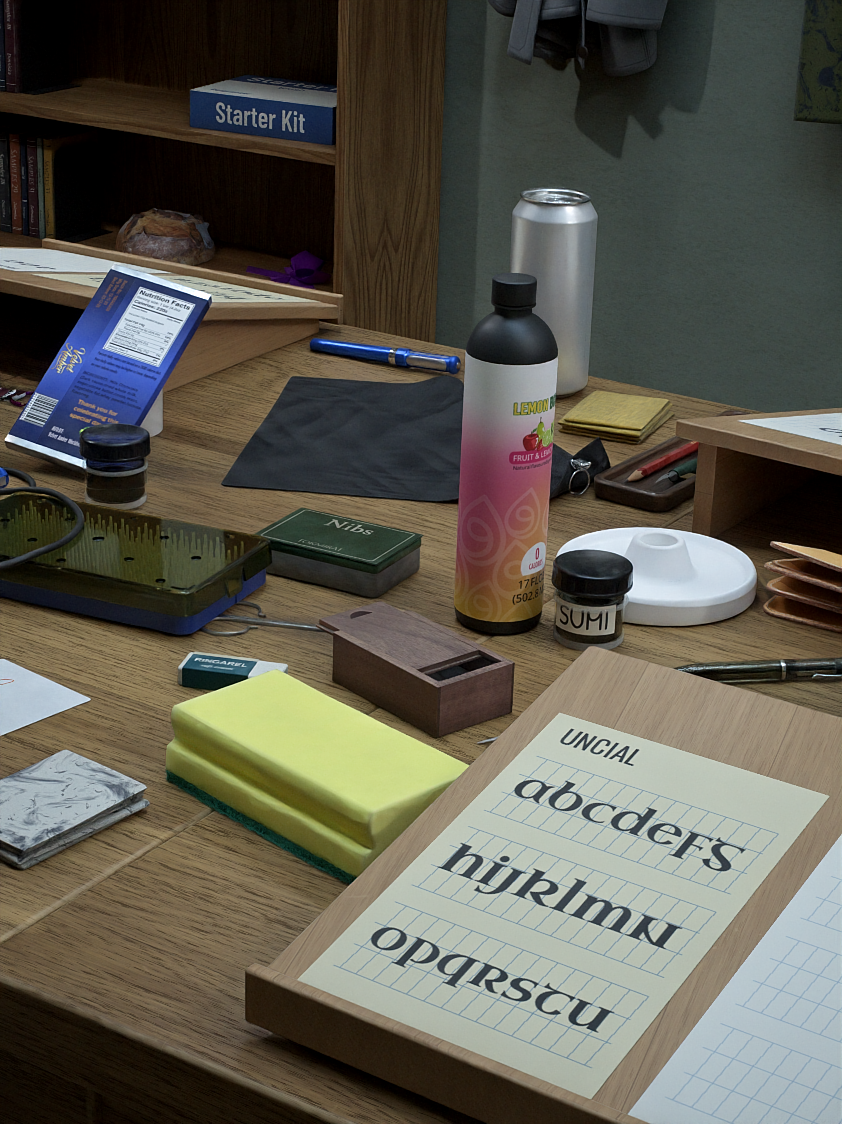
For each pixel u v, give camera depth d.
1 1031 0.973
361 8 3.352
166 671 1.261
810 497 1.566
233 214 3.898
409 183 3.577
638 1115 0.841
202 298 1.618
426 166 3.609
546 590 1.391
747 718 1.050
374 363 1.834
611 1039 0.877
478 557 1.307
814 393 3.430
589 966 0.914
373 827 1.032
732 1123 0.833
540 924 0.938
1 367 1.791
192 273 1.980
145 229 3.728
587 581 1.284
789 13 3.268
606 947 0.922
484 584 1.311
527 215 1.706
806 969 0.901
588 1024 0.885
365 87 3.409
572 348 1.738
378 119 3.459
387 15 3.415
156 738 1.182
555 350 1.275
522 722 1.062
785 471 1.556
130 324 1.608
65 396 1.576
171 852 1.070
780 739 1.033
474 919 0.944
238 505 1.514
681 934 0.925
